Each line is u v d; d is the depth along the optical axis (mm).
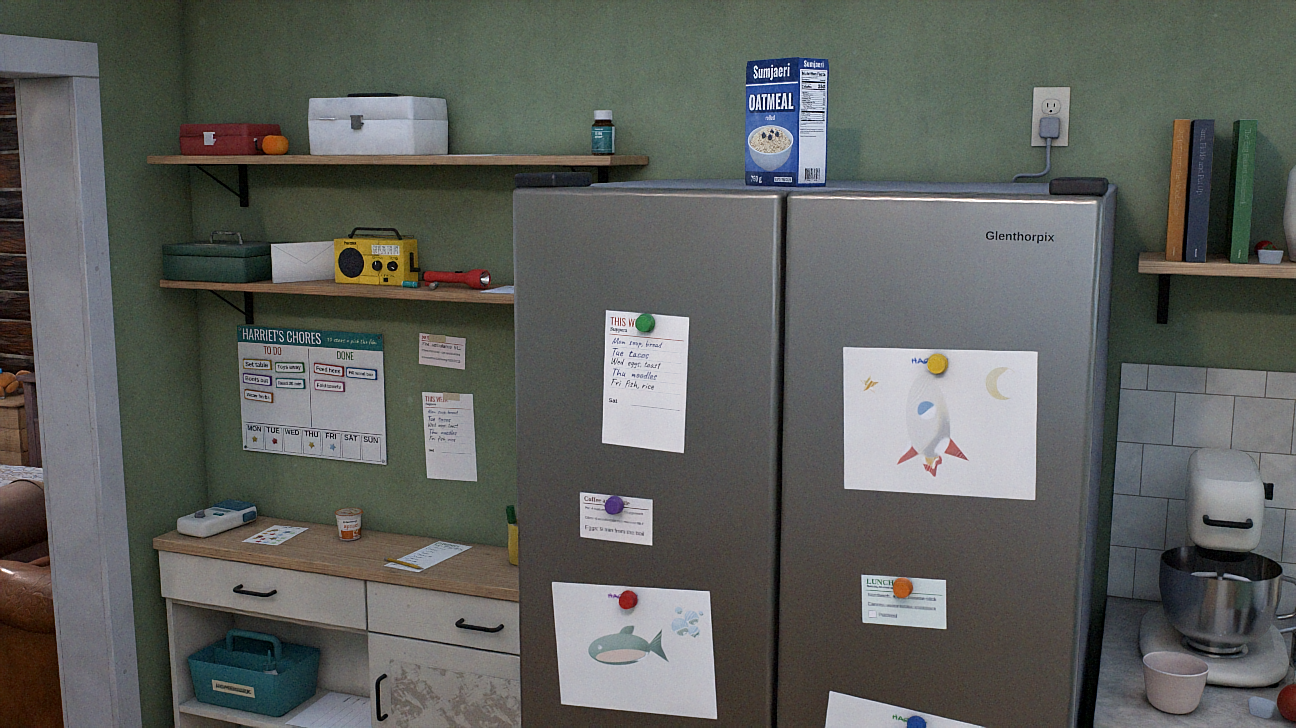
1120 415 2569
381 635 2997
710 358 2001
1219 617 2158
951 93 2601
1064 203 1778
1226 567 2324
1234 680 2159
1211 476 2204
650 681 2124
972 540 1895
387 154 2875
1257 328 2459
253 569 3105
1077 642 1870
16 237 7435
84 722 3206
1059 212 1782
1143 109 2475
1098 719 2057
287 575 3070
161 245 3234
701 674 2088
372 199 3129
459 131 3016
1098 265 1777
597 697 2164
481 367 3089
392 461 3222
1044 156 2554
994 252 1822
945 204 1836
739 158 2782
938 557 1917
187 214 3316
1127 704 2112
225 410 3389
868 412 1922
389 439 3216
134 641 3200
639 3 2810
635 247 2018
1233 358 2483
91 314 3006
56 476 3113
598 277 2049
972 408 1865
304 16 3122
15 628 3671
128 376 3155
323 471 3304
